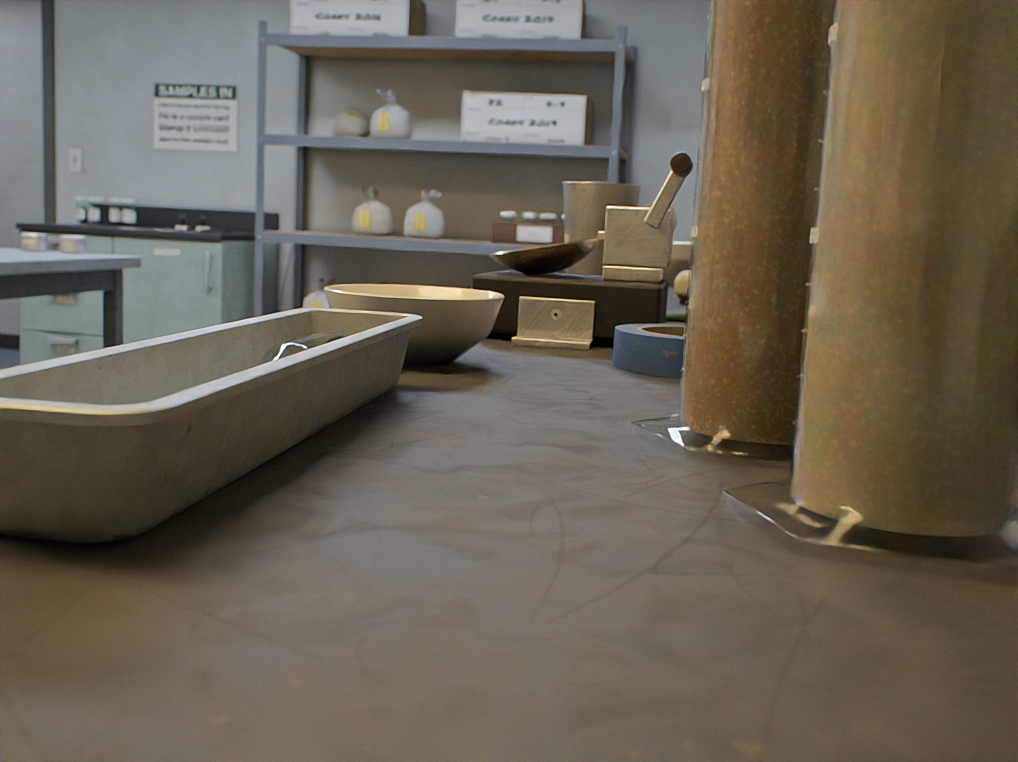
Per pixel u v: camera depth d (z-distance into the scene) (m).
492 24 4.116
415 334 0.620
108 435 0.261
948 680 0.218
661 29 4.367
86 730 0.179
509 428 0.466
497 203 4.599
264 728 0.182
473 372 0.637
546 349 0.778
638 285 0.796
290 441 0.388
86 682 0.196
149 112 4.863
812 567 0.289
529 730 0.187
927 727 0.196
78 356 0.342
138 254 4.354
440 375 0.617
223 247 4.287
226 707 0.189
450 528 0.308
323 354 0.387
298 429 0.394
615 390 0.594
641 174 4.461
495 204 4.602
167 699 0.191
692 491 0.368
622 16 4.391
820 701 0.205
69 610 0.231
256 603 0.241
